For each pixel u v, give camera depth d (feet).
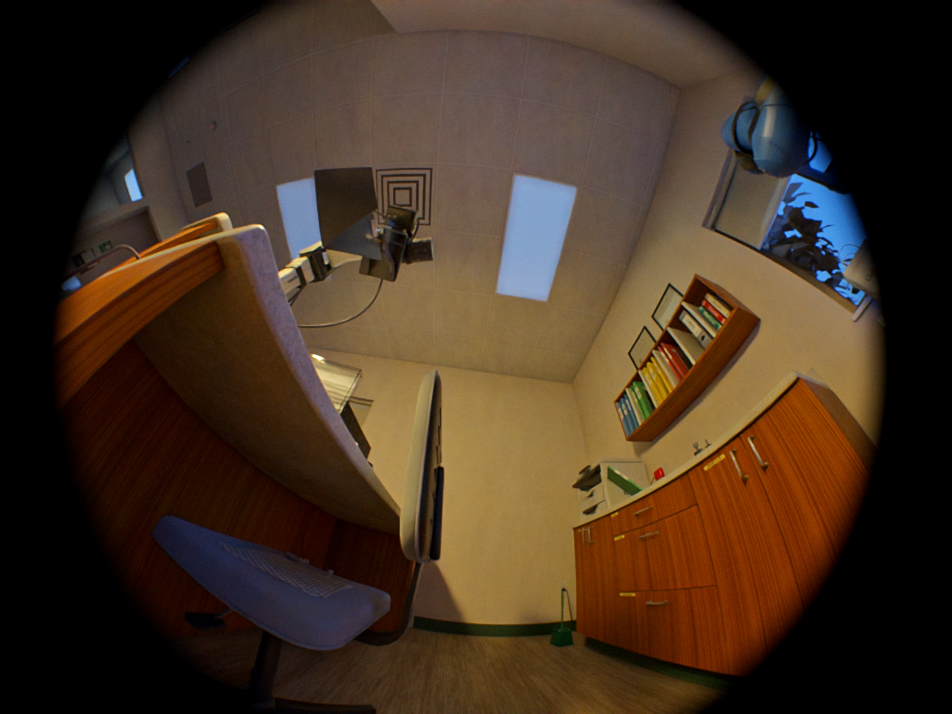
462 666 2.033
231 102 2.745
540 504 6.342
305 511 3.165
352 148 4.672
